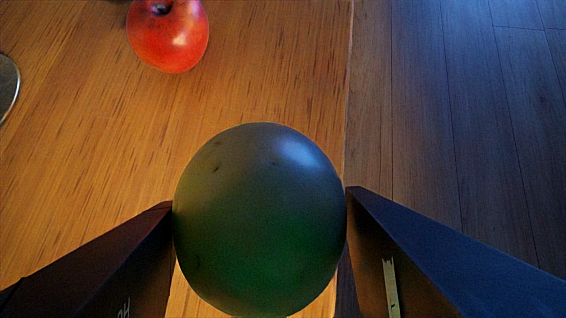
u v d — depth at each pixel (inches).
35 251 9.86
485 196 41.49
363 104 47.24
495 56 51.50
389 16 54.95
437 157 43.75
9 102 11.91
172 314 9.18
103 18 14.03
